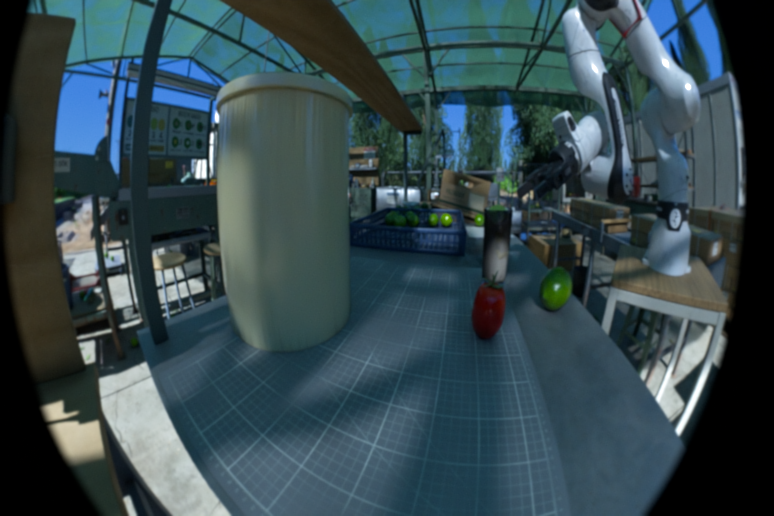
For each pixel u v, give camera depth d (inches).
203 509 8.82
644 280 7.10
